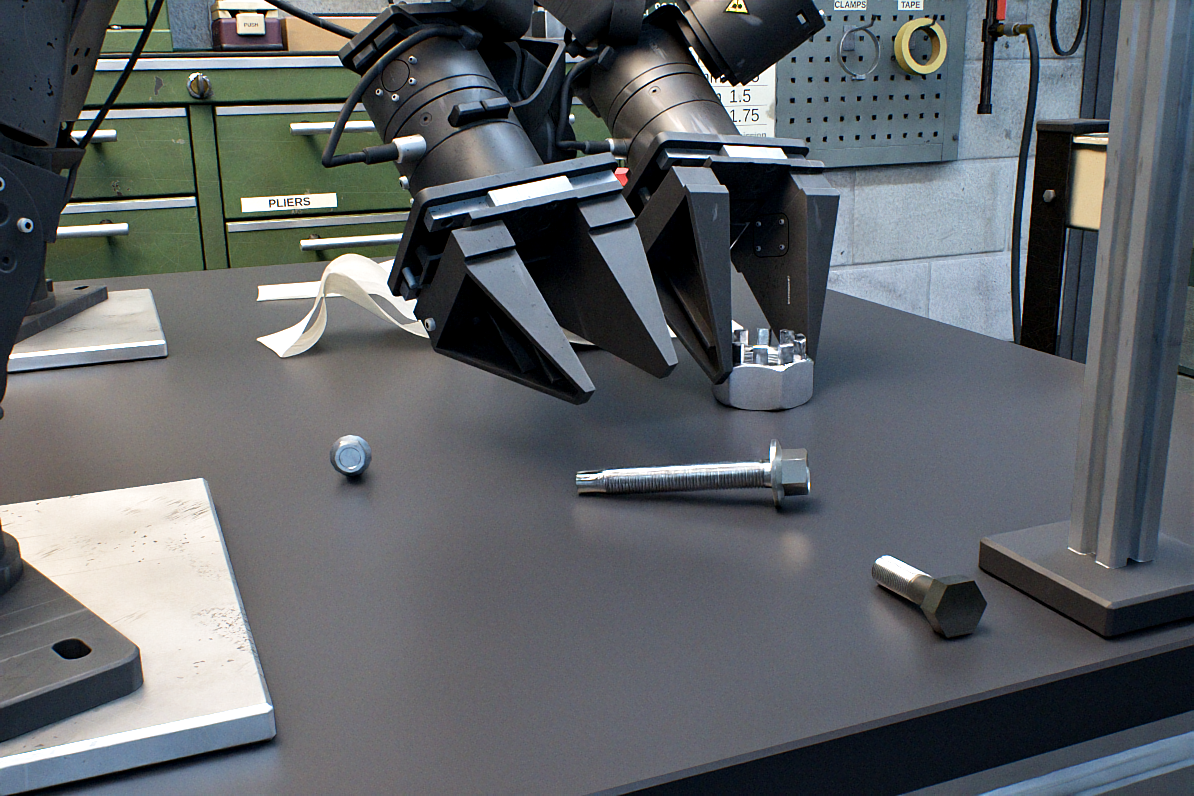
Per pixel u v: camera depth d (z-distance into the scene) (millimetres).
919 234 2531
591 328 550
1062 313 2729
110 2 719
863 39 2337
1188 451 531
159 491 470
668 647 362
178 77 1328
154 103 1326
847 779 320
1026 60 2529
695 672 347
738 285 938
